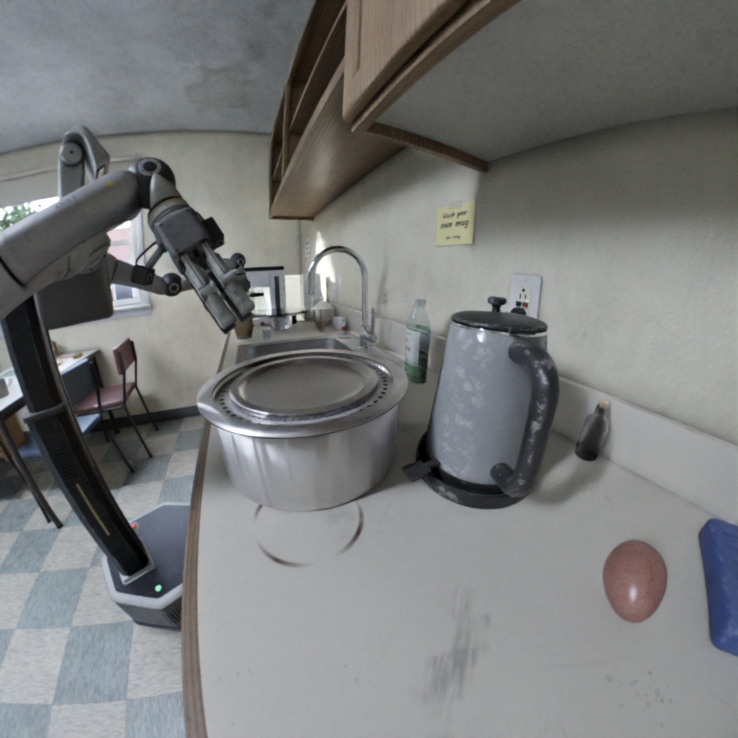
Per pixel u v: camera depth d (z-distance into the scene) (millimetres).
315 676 124
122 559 548
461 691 113
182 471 1445
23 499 851
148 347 1798
